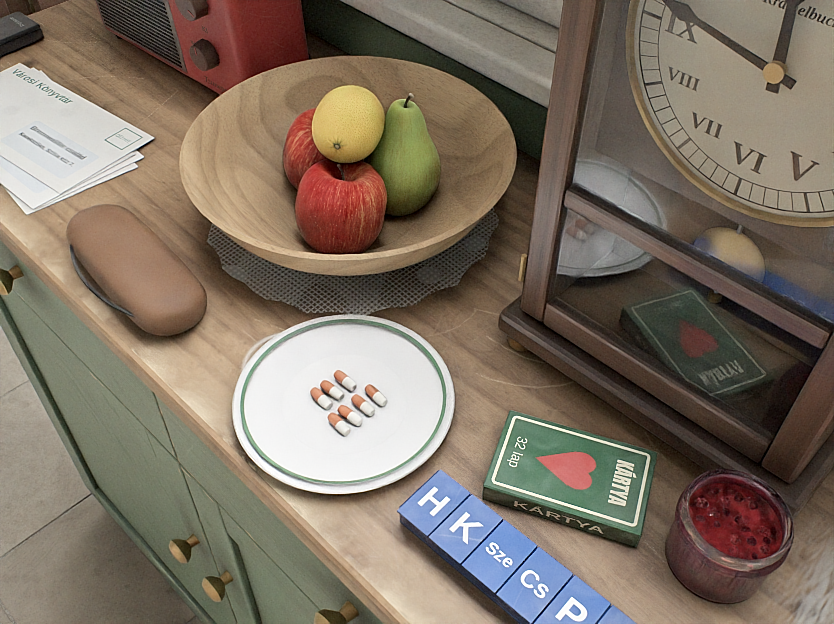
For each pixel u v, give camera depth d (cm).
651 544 54.8
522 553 51.9
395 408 61.3
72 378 104.1
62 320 84.7
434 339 66.6
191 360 65.0
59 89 89.1
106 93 89.6
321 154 71.5
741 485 52.3
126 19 91.1
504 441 57.9
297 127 72.4
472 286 70.5
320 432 59.8
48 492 159.5
